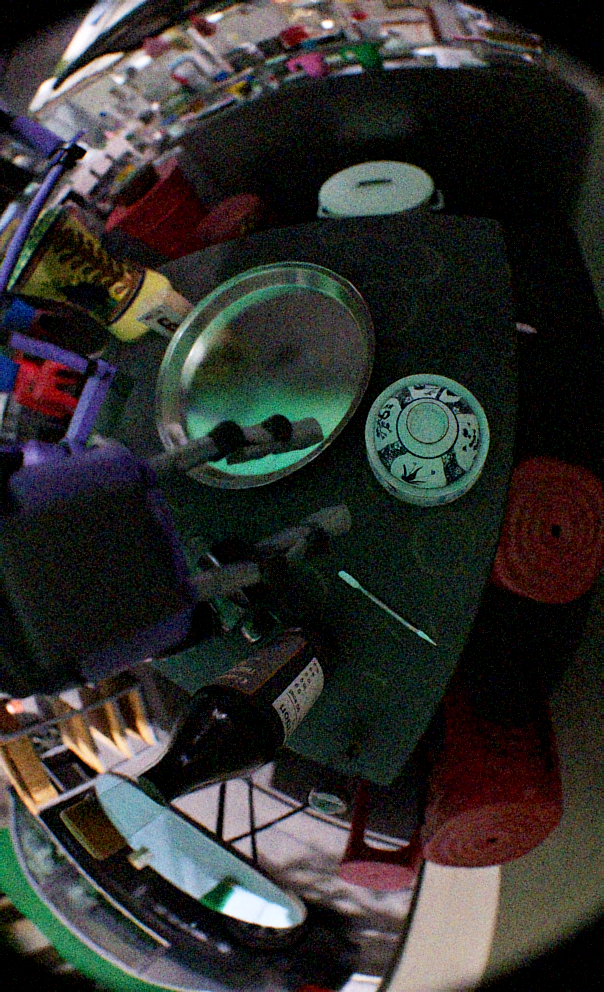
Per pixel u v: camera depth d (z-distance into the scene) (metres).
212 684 0.178
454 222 0.246
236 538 0.352
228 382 0.369
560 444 0.721
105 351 0.538
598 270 0.498
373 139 0.554
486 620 0.802
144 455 0.438
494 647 0.776
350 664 0.283
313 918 0.774
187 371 0.405
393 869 0.406
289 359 0.333
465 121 0.328
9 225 1.685
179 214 0.942
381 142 0.560
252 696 0.168
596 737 0.308
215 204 1.555
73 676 0.061
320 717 0.291
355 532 0.293
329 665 0.256
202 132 0.573
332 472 0.307
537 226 0.667
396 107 0.373
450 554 0.251
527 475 0.439
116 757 1.689
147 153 2.361
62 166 0.124
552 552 0.408
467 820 0.252
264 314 0.354
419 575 0.262
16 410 2.843
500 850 0.194
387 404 0.228
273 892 0.278
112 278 0.352
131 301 0.399
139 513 0.058
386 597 0.274
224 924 0.546
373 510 0.286
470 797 0.284
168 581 0.060
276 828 1.040
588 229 0.444
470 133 0.372
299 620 0.312
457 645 0.239
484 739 0.414
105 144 1.873
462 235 0.243
